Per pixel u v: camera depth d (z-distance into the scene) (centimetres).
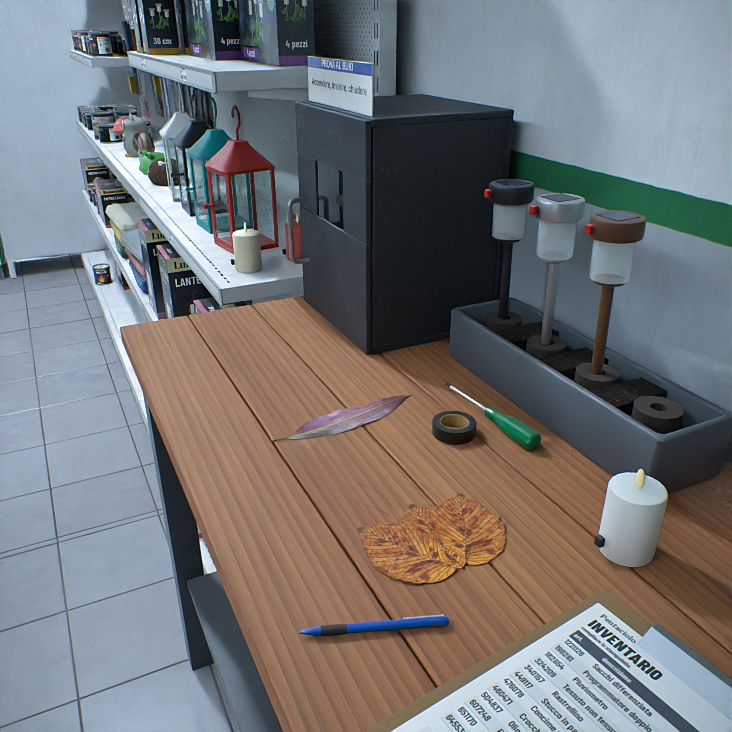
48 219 415.6
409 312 121.3
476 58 125.0
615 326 107.2
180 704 159.5
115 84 401.9
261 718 124.6
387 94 142.6
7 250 412.7
